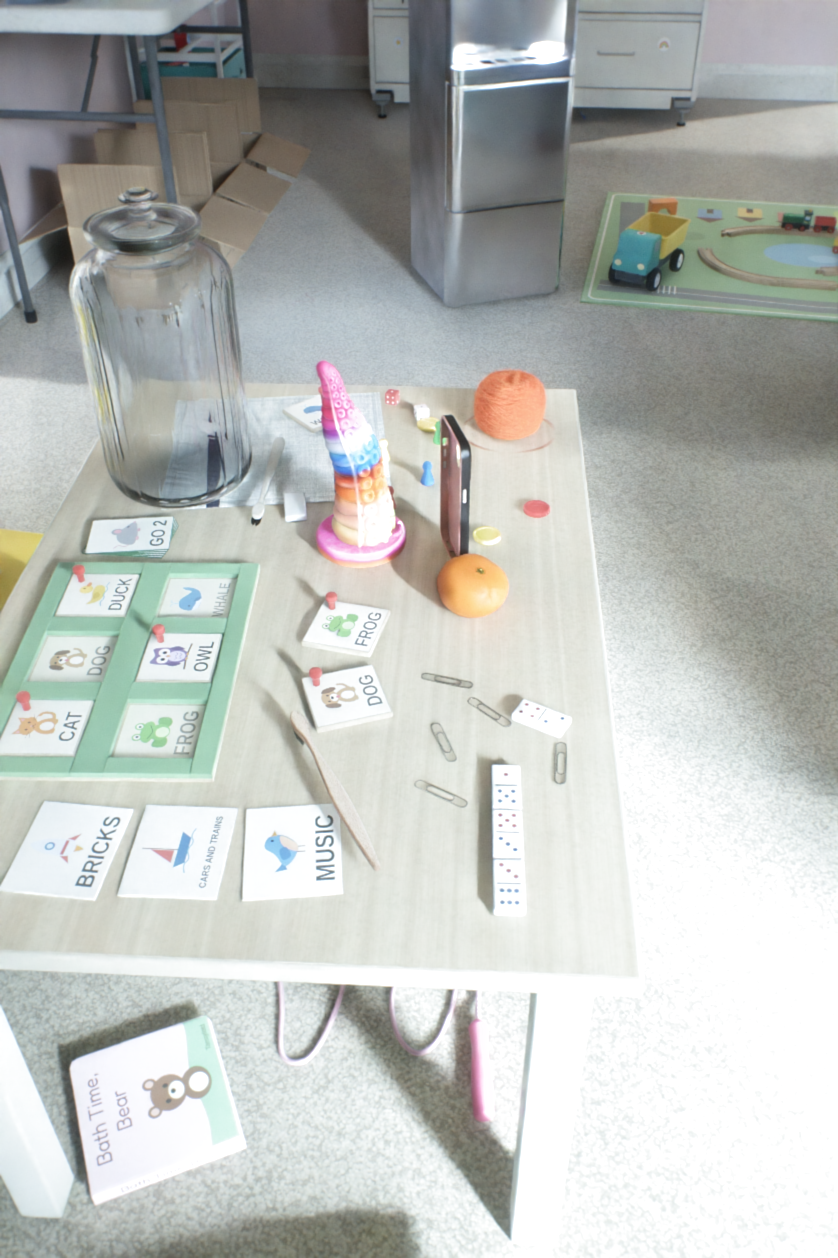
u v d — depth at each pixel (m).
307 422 1.399
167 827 0.893
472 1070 1.249
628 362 2.665
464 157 2.655
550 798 0.917
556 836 0.886
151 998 1.341
